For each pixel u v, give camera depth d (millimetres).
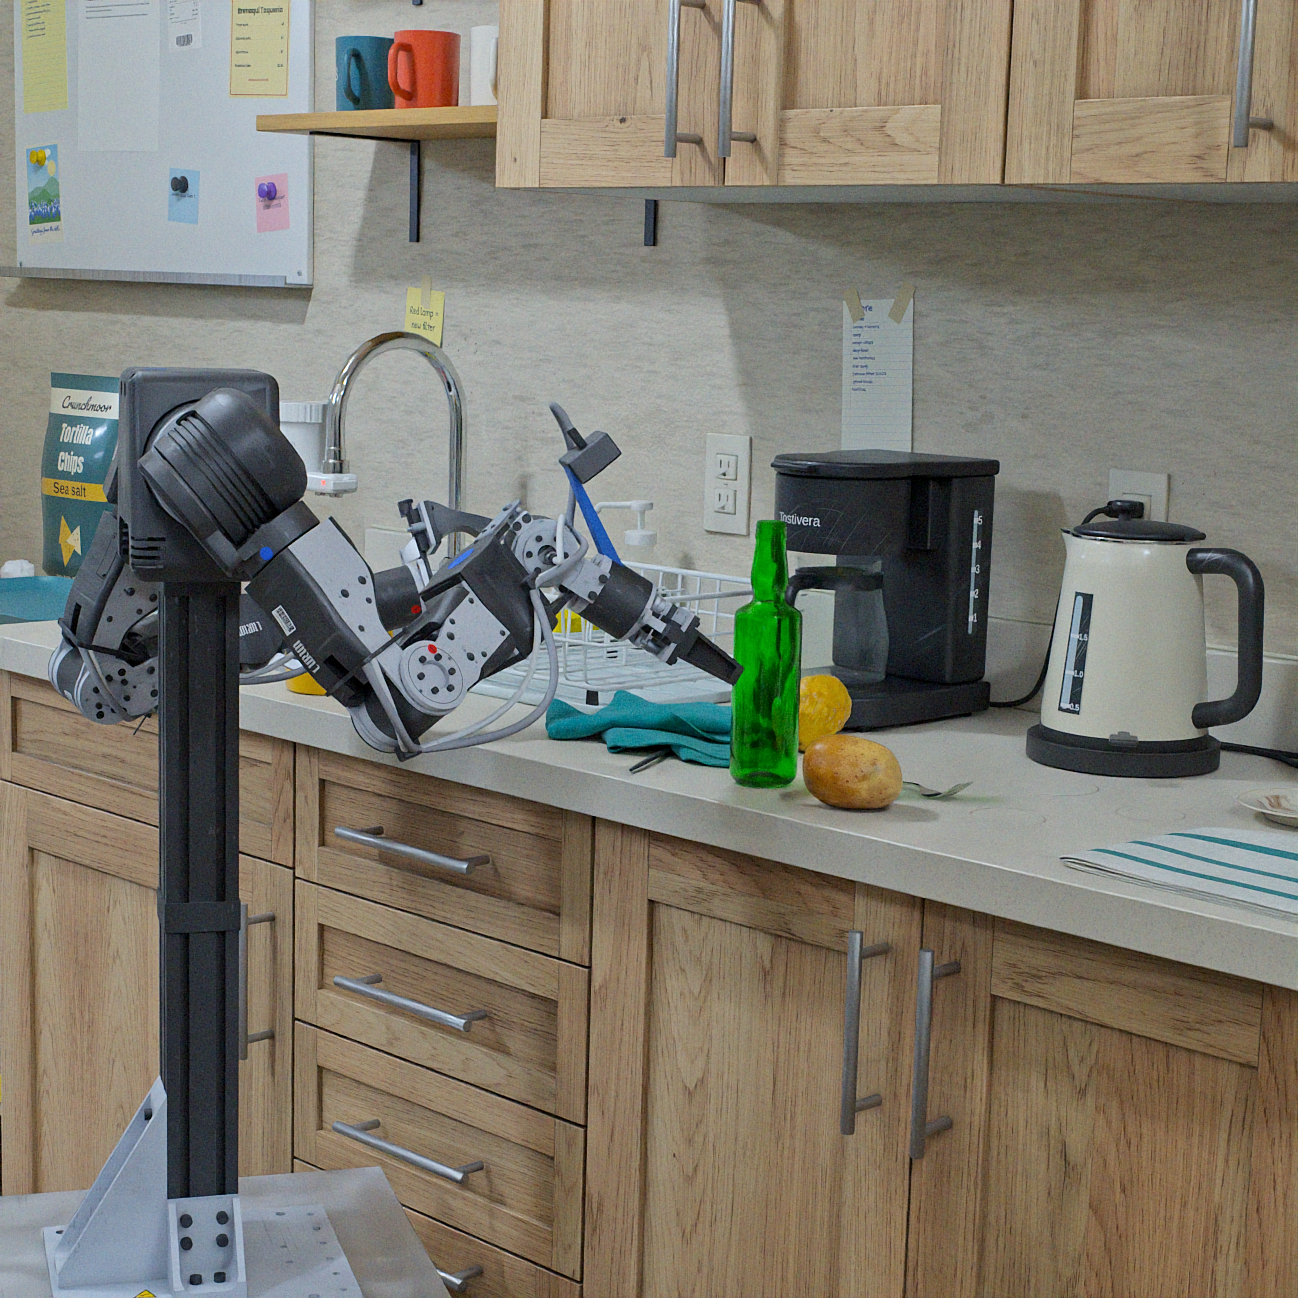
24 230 3862
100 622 2125
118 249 3684
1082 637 2245
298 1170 2604
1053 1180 1910
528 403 3097
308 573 1828
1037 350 2542
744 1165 2146
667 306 2910
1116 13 2072
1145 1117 1843
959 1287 1977
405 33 2965
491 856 2346
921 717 2450
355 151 3289
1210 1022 1786
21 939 2961
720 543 2886
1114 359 2477
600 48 2505
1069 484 2530
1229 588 2409
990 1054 1938
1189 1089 1813
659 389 2932
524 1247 2355
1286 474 2353
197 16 3488
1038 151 2131
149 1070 2804
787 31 2326
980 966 1930
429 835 2408
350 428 3354
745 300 2821
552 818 2268
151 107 3588
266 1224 2207
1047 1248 1920
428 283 3209
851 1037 1976
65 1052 2930
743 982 2126
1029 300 2544
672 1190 2214
